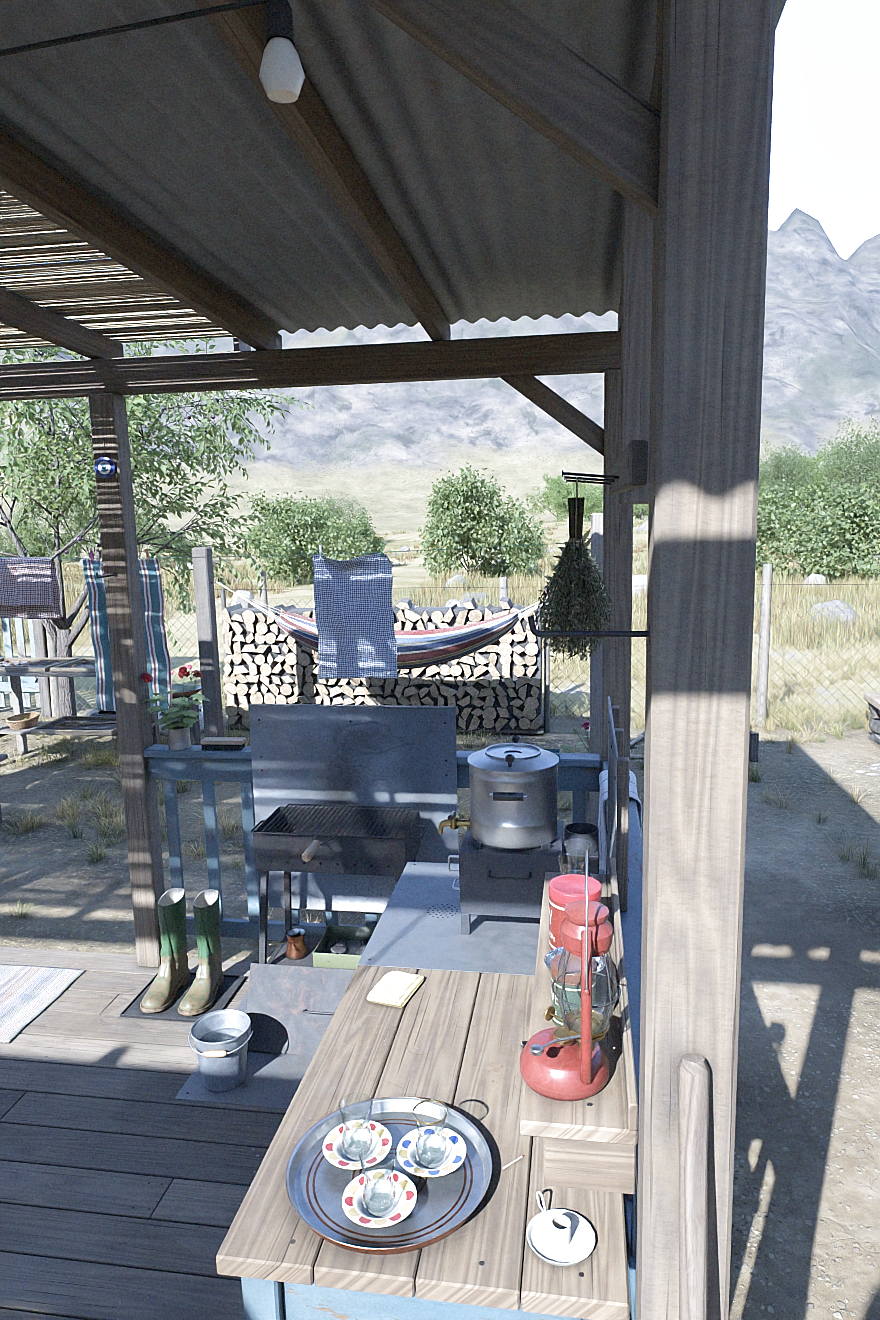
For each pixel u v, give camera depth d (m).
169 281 2.415
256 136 1.802
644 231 1.607
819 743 6.747
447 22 0.870
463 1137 1.502
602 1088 1.206
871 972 3.469
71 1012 3.319
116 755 6.718
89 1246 2.249
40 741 7.363
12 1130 2.683
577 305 2.996
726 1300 1.028
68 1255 2.223
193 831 5.187
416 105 1.661
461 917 2.209
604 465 3.010
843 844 4.544
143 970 3.608
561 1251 1.267
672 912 0.956
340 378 3.112
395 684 7.296
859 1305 2.039
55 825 5.343
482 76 0.876
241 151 1.833
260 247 2.433
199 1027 2.908
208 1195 2.408
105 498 3.311
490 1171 1.397
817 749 6.586
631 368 1.650
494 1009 1.886
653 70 1.557
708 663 0.905
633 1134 1.122
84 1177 2.485
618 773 1.939
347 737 3.321
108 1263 2.200
